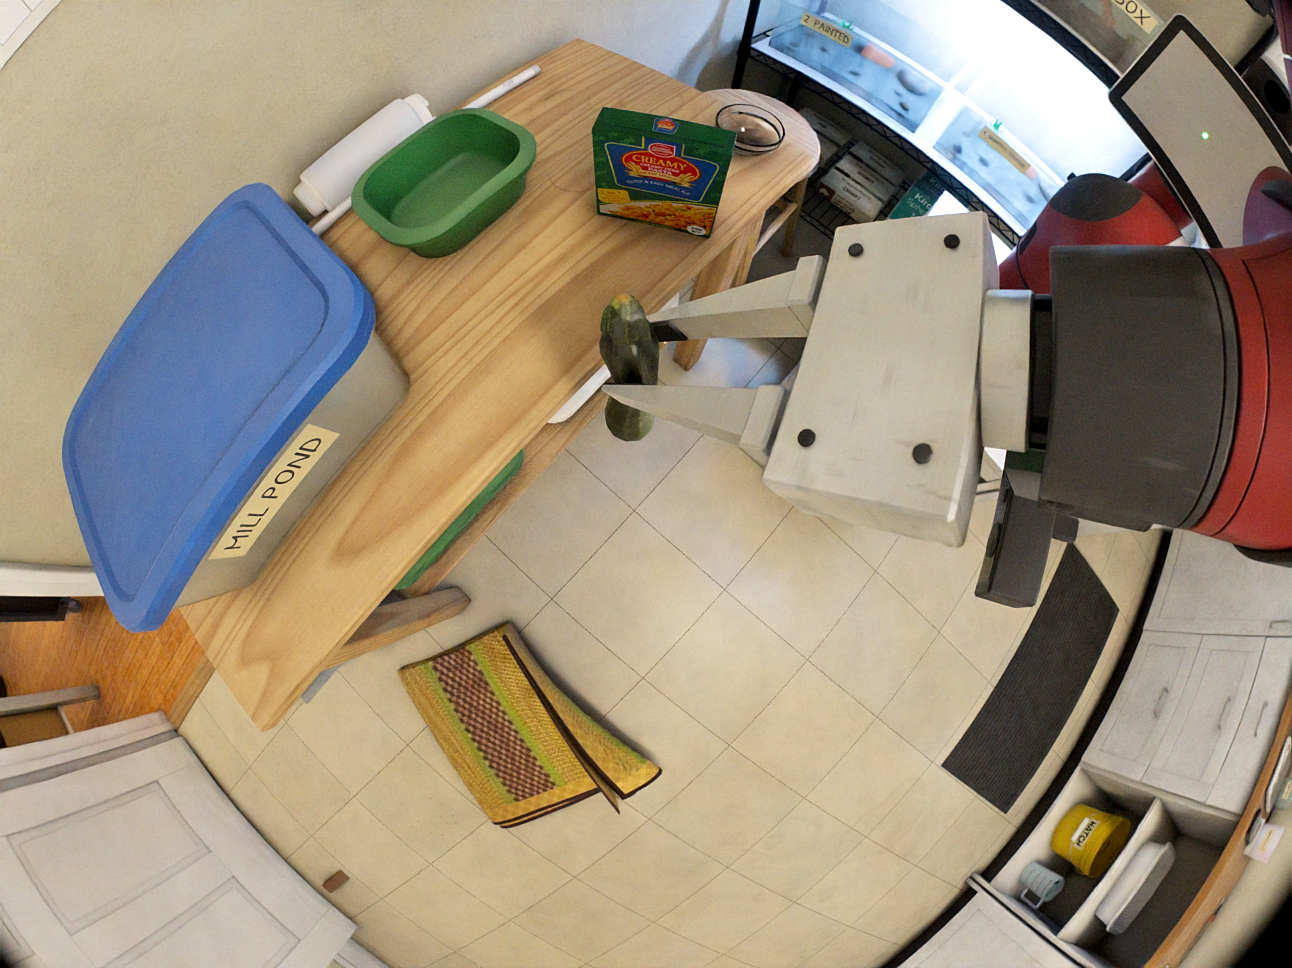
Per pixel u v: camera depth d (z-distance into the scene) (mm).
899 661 1057
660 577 1115
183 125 269
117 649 1011
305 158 437
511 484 963
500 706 1012
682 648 1077
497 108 530
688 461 1175
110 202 248
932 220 135
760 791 987
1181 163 175
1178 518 62
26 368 236
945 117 798
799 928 860
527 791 966
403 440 430
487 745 992
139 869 414
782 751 1012
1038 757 949
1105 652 1017
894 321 134
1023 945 442
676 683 1058
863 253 153
